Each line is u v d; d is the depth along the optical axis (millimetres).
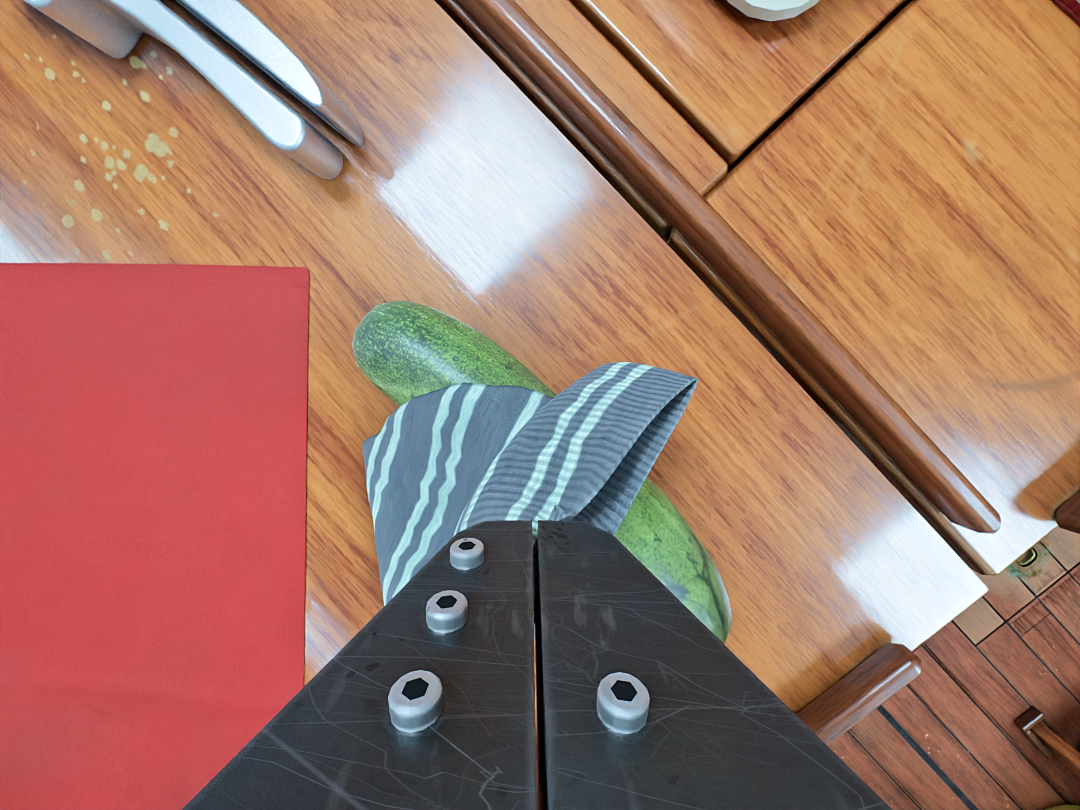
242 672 204
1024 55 164
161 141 195
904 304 172
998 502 173
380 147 186
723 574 183
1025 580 869
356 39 185
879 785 911
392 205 187
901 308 172
